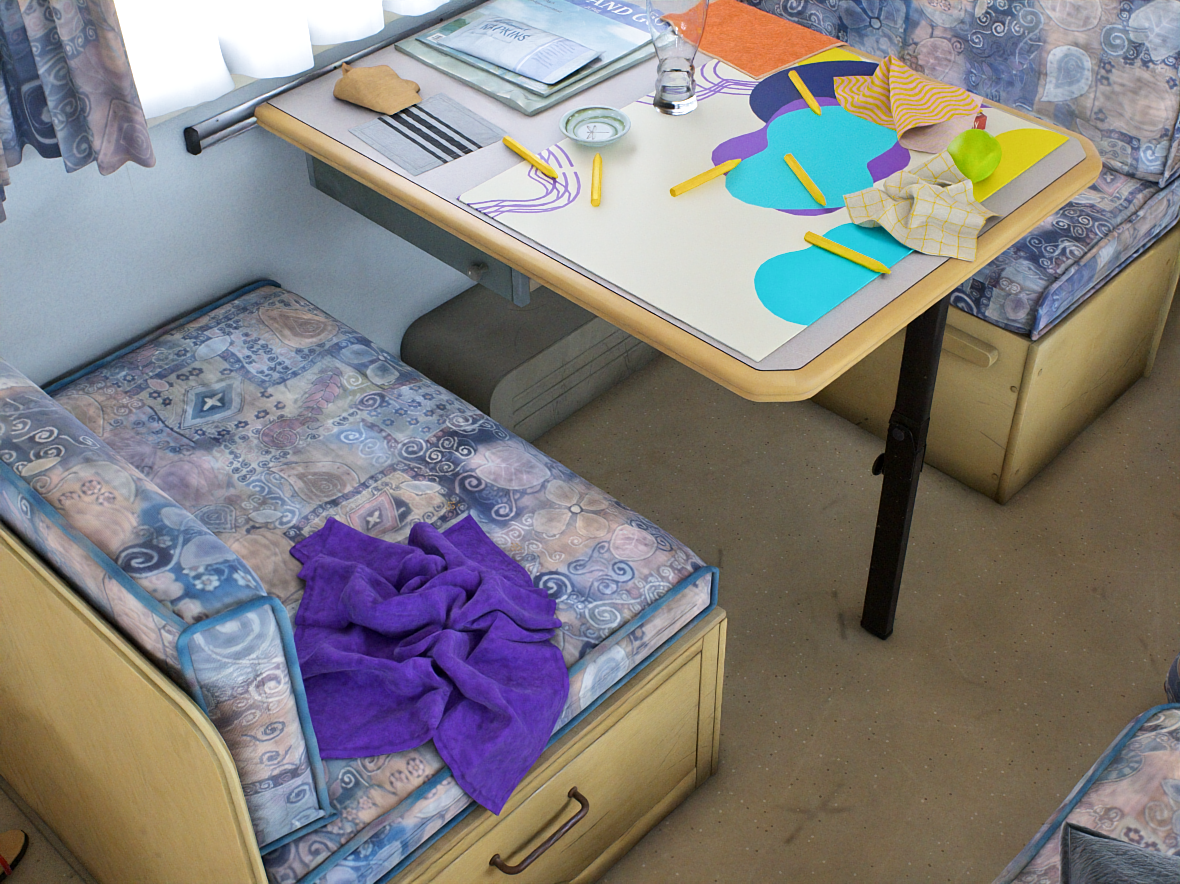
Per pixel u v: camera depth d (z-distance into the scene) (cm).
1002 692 220.0
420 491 191.0
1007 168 195.9
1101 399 262.0
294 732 141.2
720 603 234.1
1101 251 231.5
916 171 191.6
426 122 207.9
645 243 184.3
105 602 135.2
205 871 150.4
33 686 165.7
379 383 208.1
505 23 224.8
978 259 182.5
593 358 265.4
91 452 144.0
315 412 202.7
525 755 165.4
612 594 177.6
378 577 175.5
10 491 141.3
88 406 203.8
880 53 264.5
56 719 165.6
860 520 247.3
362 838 152.3
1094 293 237.8
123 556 132.7
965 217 183.0
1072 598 233.6
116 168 186.7
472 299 265.3
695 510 249.8
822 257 181.4
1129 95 235.5
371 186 200.3
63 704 159.2
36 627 150.3
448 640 164.5
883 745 213.2
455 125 207.1
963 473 252.2
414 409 202.8
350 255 242.7
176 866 158.9
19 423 147.6
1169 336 282.8
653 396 272.2
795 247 183.1
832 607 233.0
